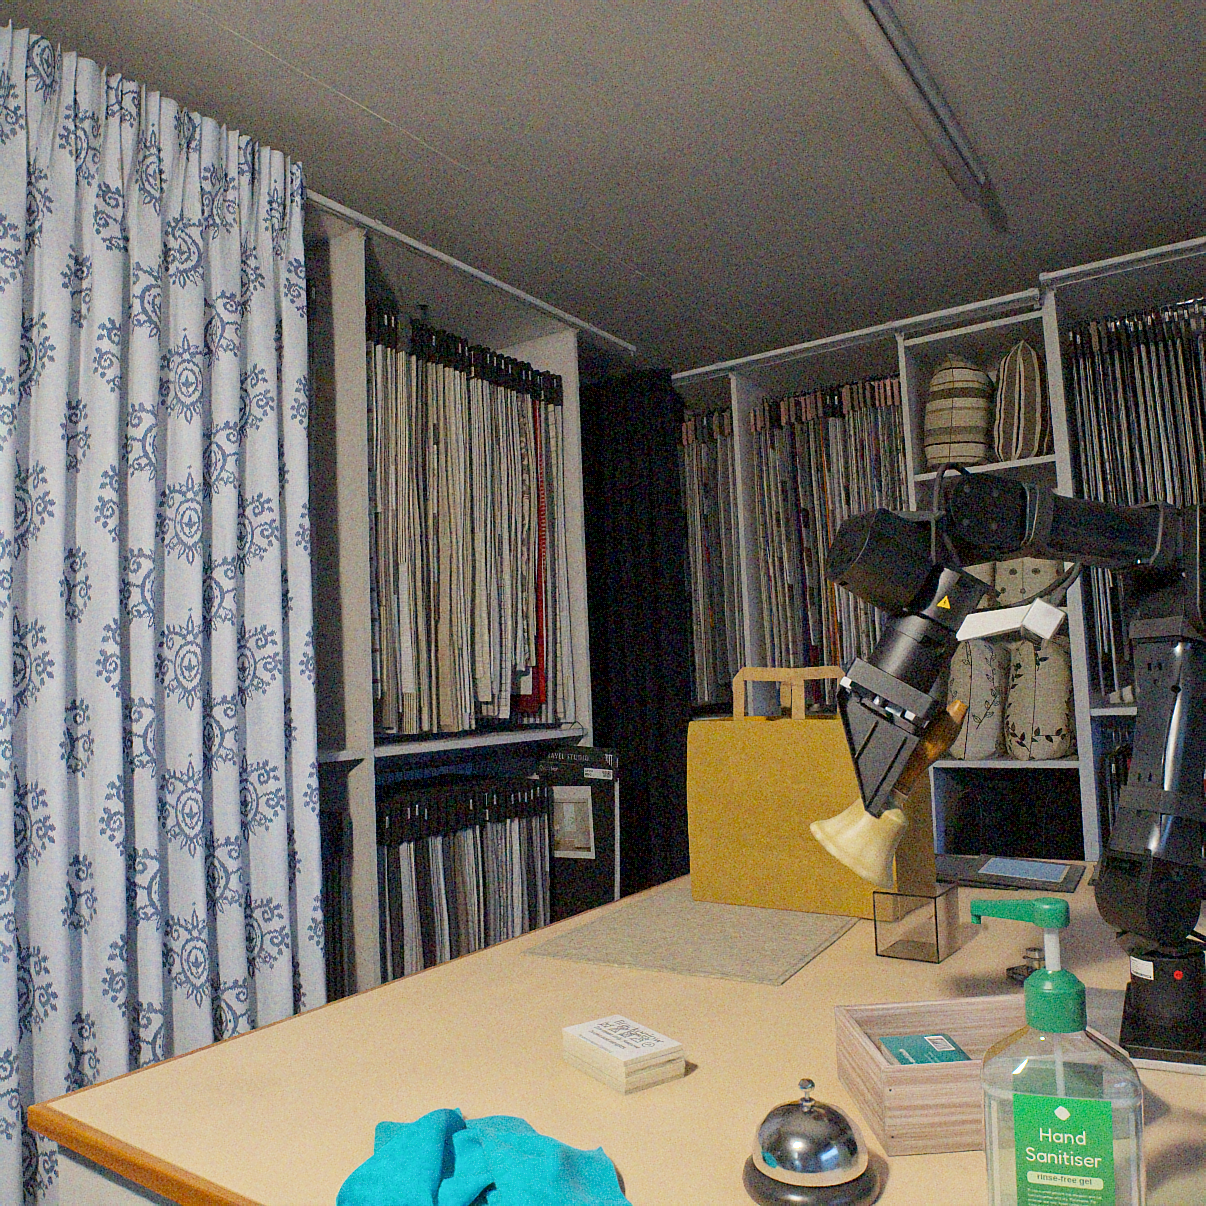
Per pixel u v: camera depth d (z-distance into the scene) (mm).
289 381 1910
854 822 796
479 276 2482
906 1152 654
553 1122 734
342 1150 697
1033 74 1909
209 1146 707
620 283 2886
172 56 1751
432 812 2323
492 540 2600
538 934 1316
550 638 2782
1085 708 2601
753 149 2171
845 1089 766
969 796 2797
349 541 2187
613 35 1761
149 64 1769
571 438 2896
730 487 3311
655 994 1037
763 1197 597
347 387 2214
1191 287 2709
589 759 2732
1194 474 2518
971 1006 791
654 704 3195
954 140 2070
